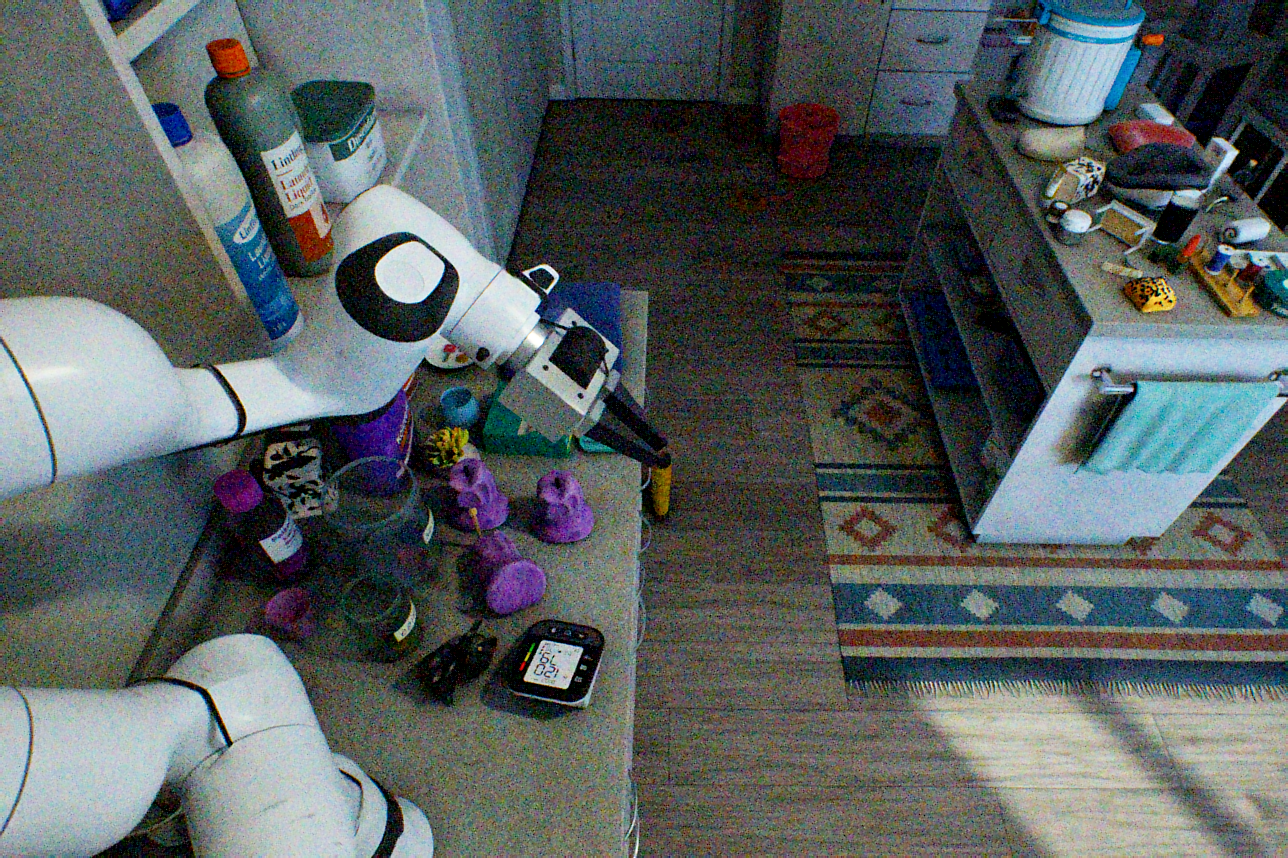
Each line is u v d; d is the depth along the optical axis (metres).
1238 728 1.945
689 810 1.779
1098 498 2.076
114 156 0.619
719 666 2.020
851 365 2.819
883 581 2.203
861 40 3.507
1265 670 2.049
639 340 1.497
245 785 0.561
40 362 0.402
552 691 0.947
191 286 0.720
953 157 2.408
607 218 3.440
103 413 0.427
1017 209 1.924
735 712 1.938
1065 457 1.940
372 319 0.577
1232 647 2.092
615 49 4.043
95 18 0.544
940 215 2.680
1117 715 1.959
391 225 0.634
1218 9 2.971
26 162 0.623
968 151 2.269
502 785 0.936
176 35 1.025
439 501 1.222
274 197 0.885
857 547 2.279
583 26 3.942
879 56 3.562
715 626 2.098
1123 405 1.740
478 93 2.645
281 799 0.560
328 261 0.978
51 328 0.414
